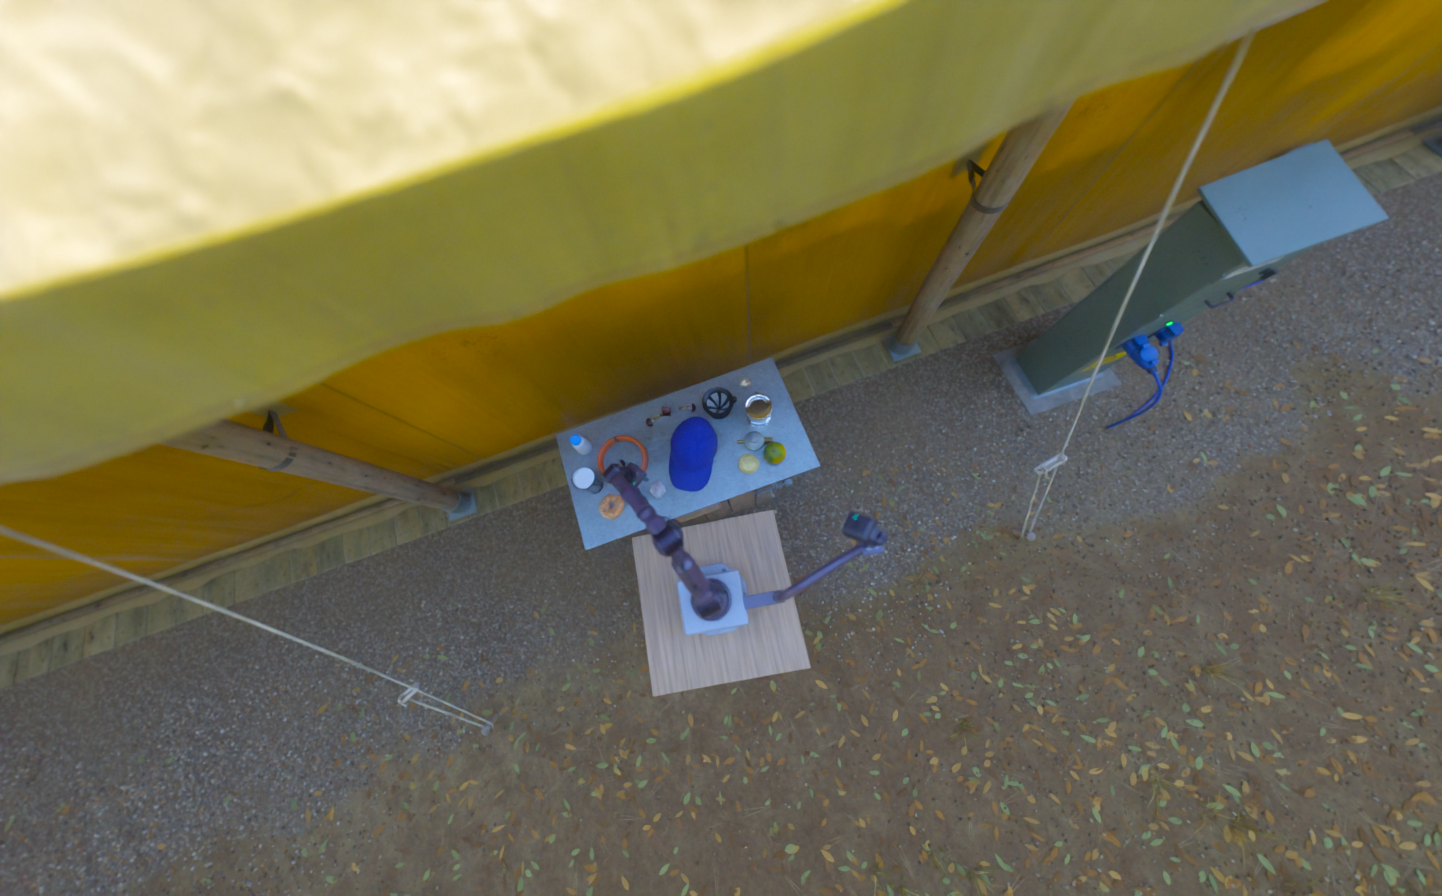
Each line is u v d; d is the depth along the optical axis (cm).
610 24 61.6
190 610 271.5
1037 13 70.4
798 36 61.6
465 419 225.0
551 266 81.3
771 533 185.6
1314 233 152.6
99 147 60.7
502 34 61.0
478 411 222.6
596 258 83.3
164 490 202.9
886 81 71.1
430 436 228.9
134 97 60.4
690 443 174.1
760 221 86.5
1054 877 201.0
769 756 221.4
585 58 61.7
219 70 60.3
